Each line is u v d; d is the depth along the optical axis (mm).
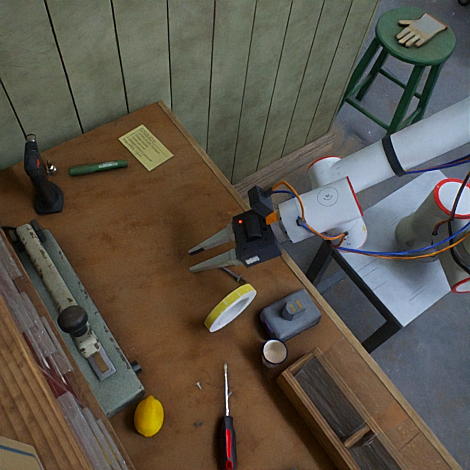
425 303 1266
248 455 905
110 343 924
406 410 969
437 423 1838
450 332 2019
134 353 976
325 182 986
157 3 1134
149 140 1232
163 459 889
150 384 950
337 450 853
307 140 2230
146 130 1247
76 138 1218
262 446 914
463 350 1986
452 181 1197
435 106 2637
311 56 1705
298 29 1539
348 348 1020
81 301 958
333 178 982
